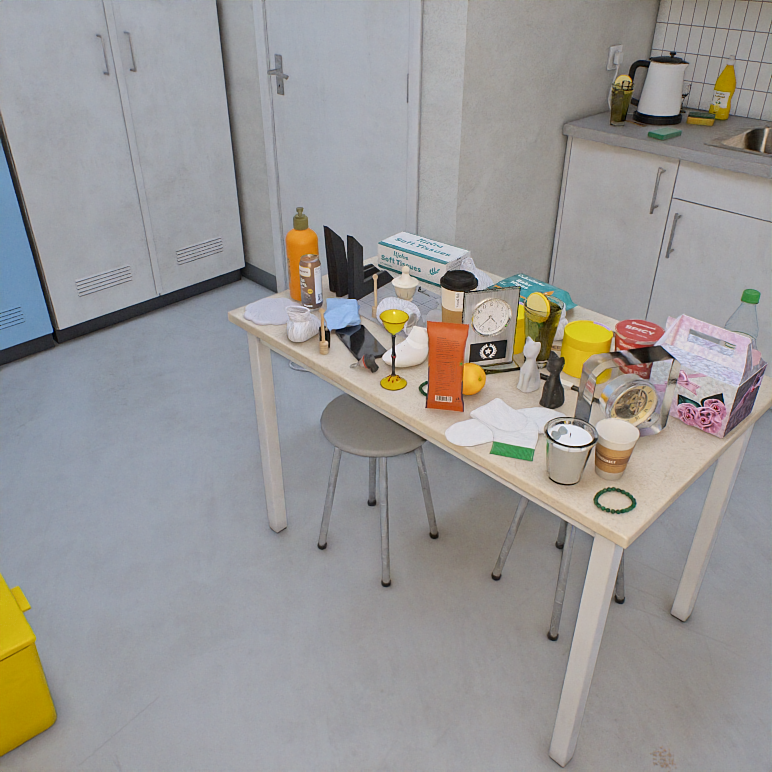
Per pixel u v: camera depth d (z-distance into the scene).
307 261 1.744
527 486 1.277
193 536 2.171
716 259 2.606
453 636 1.872
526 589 2.003
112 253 3.098
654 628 1.895
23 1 2.512
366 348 1.645
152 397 2.794
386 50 2.497
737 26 2.775
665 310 2.824
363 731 1.654
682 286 2.737
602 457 1.255
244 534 2.178
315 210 3.110
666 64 2.679
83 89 2.761
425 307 1.830
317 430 2.618
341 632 1.882
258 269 3.599
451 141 2.439
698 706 1.708
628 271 2.874
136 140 2.982
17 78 2.590
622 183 2.751
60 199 2.858
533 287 1.814
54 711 1.660
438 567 2.070
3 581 1.632
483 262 2.774
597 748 1.622
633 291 2.892
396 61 2.484
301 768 1.582
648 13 2.916
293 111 2.966
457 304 1.588
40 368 2.970
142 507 2.276
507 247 2.850
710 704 1.713
